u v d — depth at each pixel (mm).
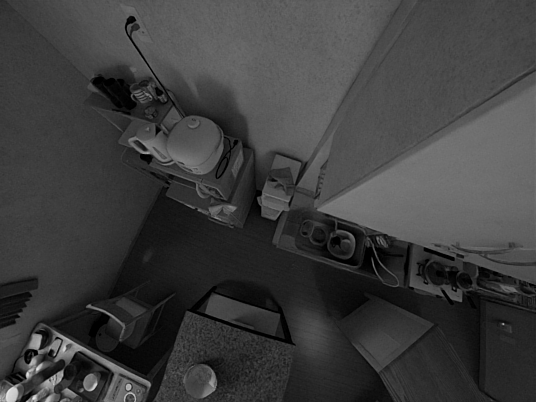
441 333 982
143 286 1667
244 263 1917
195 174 791
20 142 765
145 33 563
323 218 1343
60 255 1126
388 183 255
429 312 1805
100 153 1215
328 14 376
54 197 995
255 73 614
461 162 162
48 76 783
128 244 1826
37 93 766
